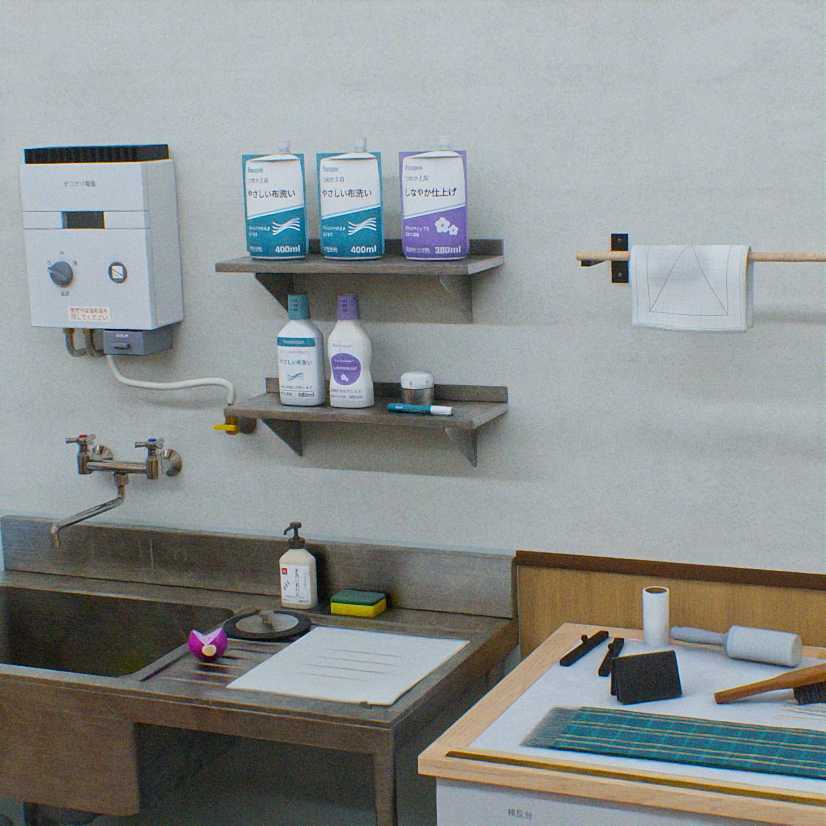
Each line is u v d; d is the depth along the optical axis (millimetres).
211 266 3474
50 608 3648
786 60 2940
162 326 3451
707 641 3061
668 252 2865
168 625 3532
